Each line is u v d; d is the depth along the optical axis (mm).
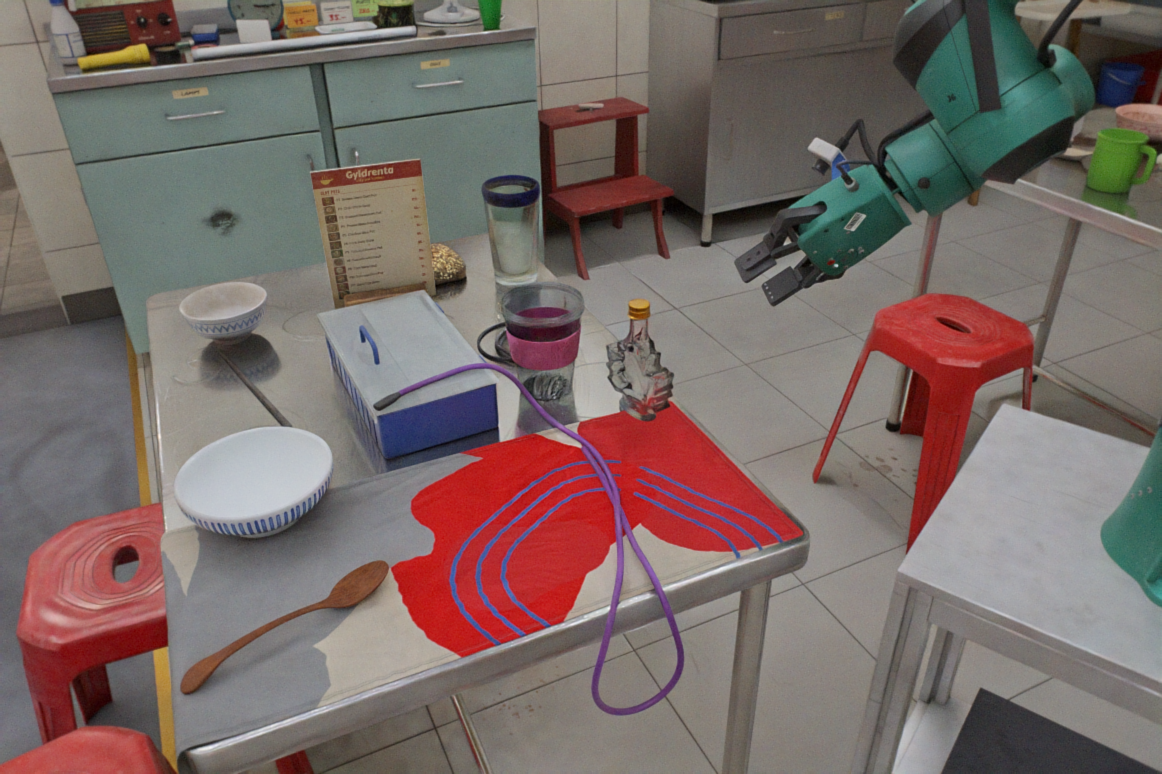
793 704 1627
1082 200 1669
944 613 931
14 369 2687
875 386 2530
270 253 2646
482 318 1311
